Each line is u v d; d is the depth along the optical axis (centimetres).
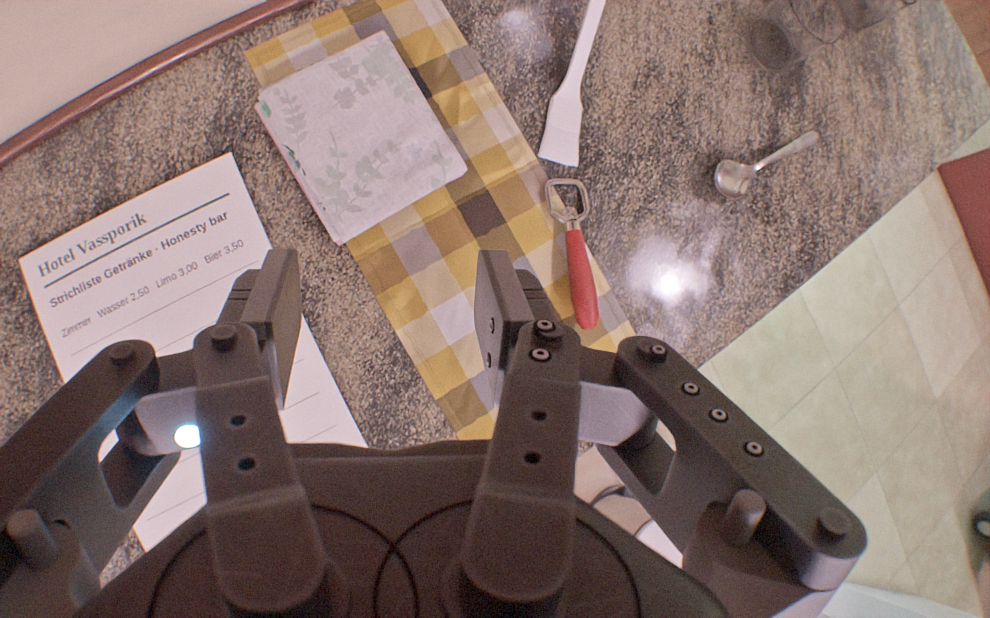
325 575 5.8
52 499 7.2
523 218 54.0
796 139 62.9
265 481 7.1
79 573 6.8
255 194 48.5
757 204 60.8
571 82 55.3
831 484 166.5
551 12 57.1
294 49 50.4
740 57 62.6
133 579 6.1
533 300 13.7
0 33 32.0
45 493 7.1
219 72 48.6
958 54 75.3
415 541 7.2
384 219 51.0
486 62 54.8
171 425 10.1
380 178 49.6
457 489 8.1
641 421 11.4
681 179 58.6
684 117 59.6
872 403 173.6
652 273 56.7
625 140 57.5
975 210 185.8
